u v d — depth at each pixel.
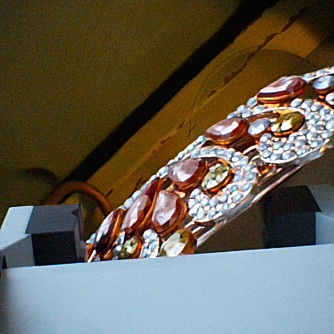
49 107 0.378
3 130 0.371
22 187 0.431
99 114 0.413
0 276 0.107
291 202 0.155
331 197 0.155
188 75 0.435
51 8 0.316
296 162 0.142
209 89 0.399
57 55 0.346
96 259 0.167
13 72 0.338
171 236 0.145
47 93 0.367
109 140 0.445
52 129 0.397
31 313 0.102
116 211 0.170
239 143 0.162
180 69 0.424
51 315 0.101
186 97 0.405
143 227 0.158
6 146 0.385
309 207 0.152
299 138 0.147
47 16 0.319
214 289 0.105
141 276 0.109
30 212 0.159
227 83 0.396
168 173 0.161
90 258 0.174
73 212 0.158
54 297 0.105
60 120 0.395
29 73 0.345
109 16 0.344
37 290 0.107
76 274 0.111
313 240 0.151
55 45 0.339
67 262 0.151
